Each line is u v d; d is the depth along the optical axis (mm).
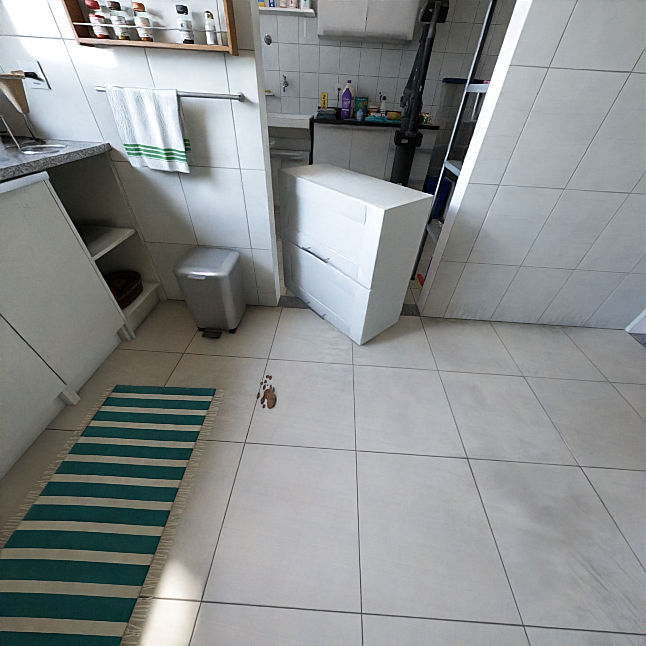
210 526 902
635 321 1727
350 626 749
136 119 1118
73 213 1446
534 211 1343
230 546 866
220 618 749
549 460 1118
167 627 733
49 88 1120
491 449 1142
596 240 1421
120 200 1390
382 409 1262
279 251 2402
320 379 1375
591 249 1453
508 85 1051
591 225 1373
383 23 2354
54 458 1039
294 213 1544
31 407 1007
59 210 1061
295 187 1434
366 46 2663
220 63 1051
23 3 974
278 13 2490
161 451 1071
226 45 1018
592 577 849
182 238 1526
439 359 1516
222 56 1038
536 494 1020
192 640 718
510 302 1695
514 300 1684
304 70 2797
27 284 966
